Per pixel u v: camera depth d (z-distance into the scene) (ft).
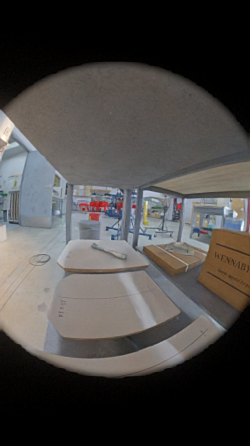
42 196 6.188
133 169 1.316
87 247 2.036
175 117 0.306
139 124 0.457
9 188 6.957
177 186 2.585
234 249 0.635
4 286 0.909
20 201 5.809
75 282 0.938
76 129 0.513
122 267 1.385
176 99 0.173
